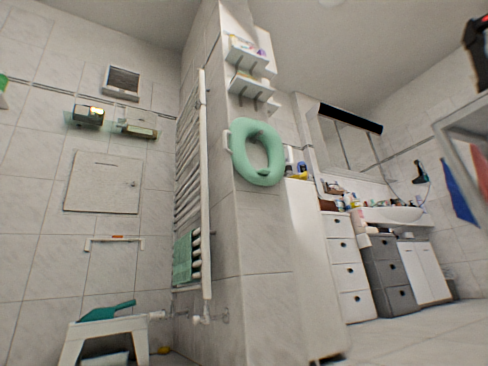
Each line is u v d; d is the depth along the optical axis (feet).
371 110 11.663
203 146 3.843
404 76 9.959
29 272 4.128
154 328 4.645
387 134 10.786
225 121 3.905
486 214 2.960
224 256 3.285
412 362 2.786
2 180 4.460
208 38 5.434
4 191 4.409
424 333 4.016
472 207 3.088
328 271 3.545
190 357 3.833
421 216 8.535
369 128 10.533
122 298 4.598
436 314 5.598
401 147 10.183
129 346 4.243
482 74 3.619
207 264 3.105
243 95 4.201
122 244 4.969
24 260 4.158
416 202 9.408
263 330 2.711
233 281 2.982
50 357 3.838
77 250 4.569
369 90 10.521
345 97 10.788
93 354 3.857
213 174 4.045
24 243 4.248
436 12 7.603
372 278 6.154
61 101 5.565
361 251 6.510
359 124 10.210
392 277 6.186
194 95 4.652
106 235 4.901
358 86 10.240
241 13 5.353
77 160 5.164
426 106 9.587
